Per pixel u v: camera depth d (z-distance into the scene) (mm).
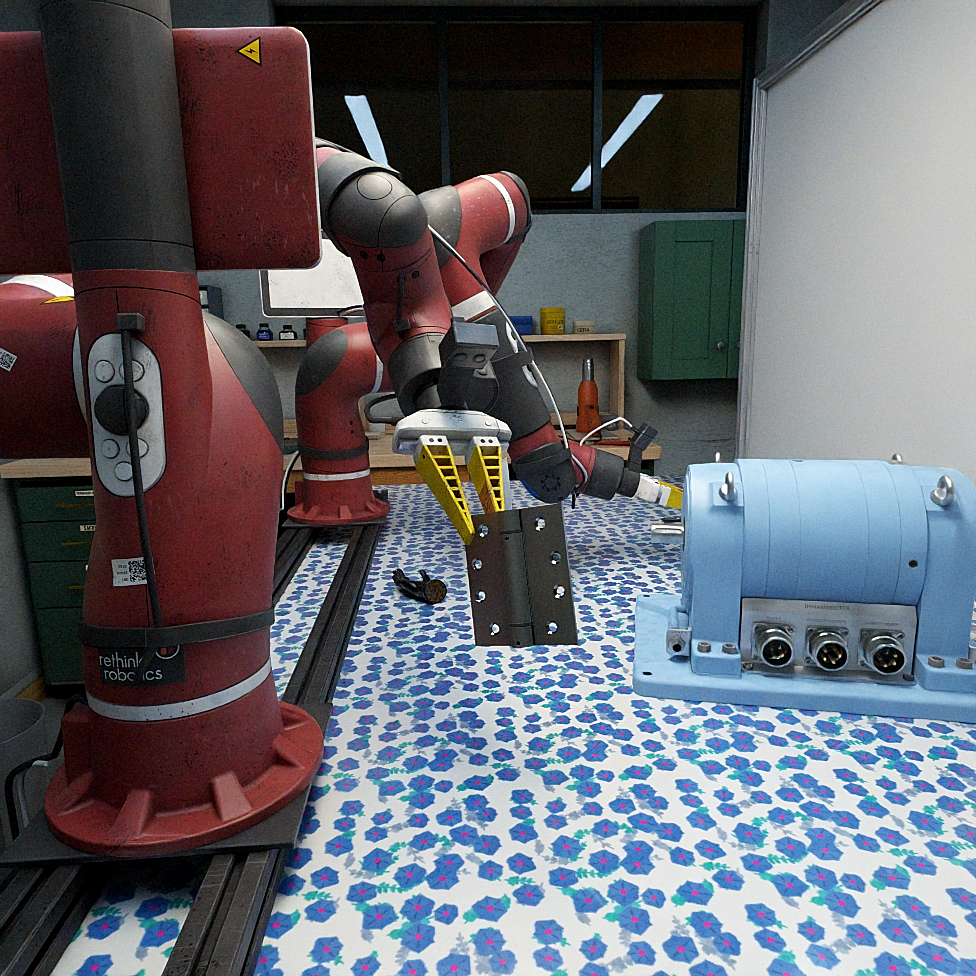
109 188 463
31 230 518
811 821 579
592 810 598
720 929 475
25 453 582
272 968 452
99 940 477
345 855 552
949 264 1231
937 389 1272
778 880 517
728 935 470
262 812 521
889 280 1394
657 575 1194
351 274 1394
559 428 2708
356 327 1332
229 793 522
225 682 527
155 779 513
